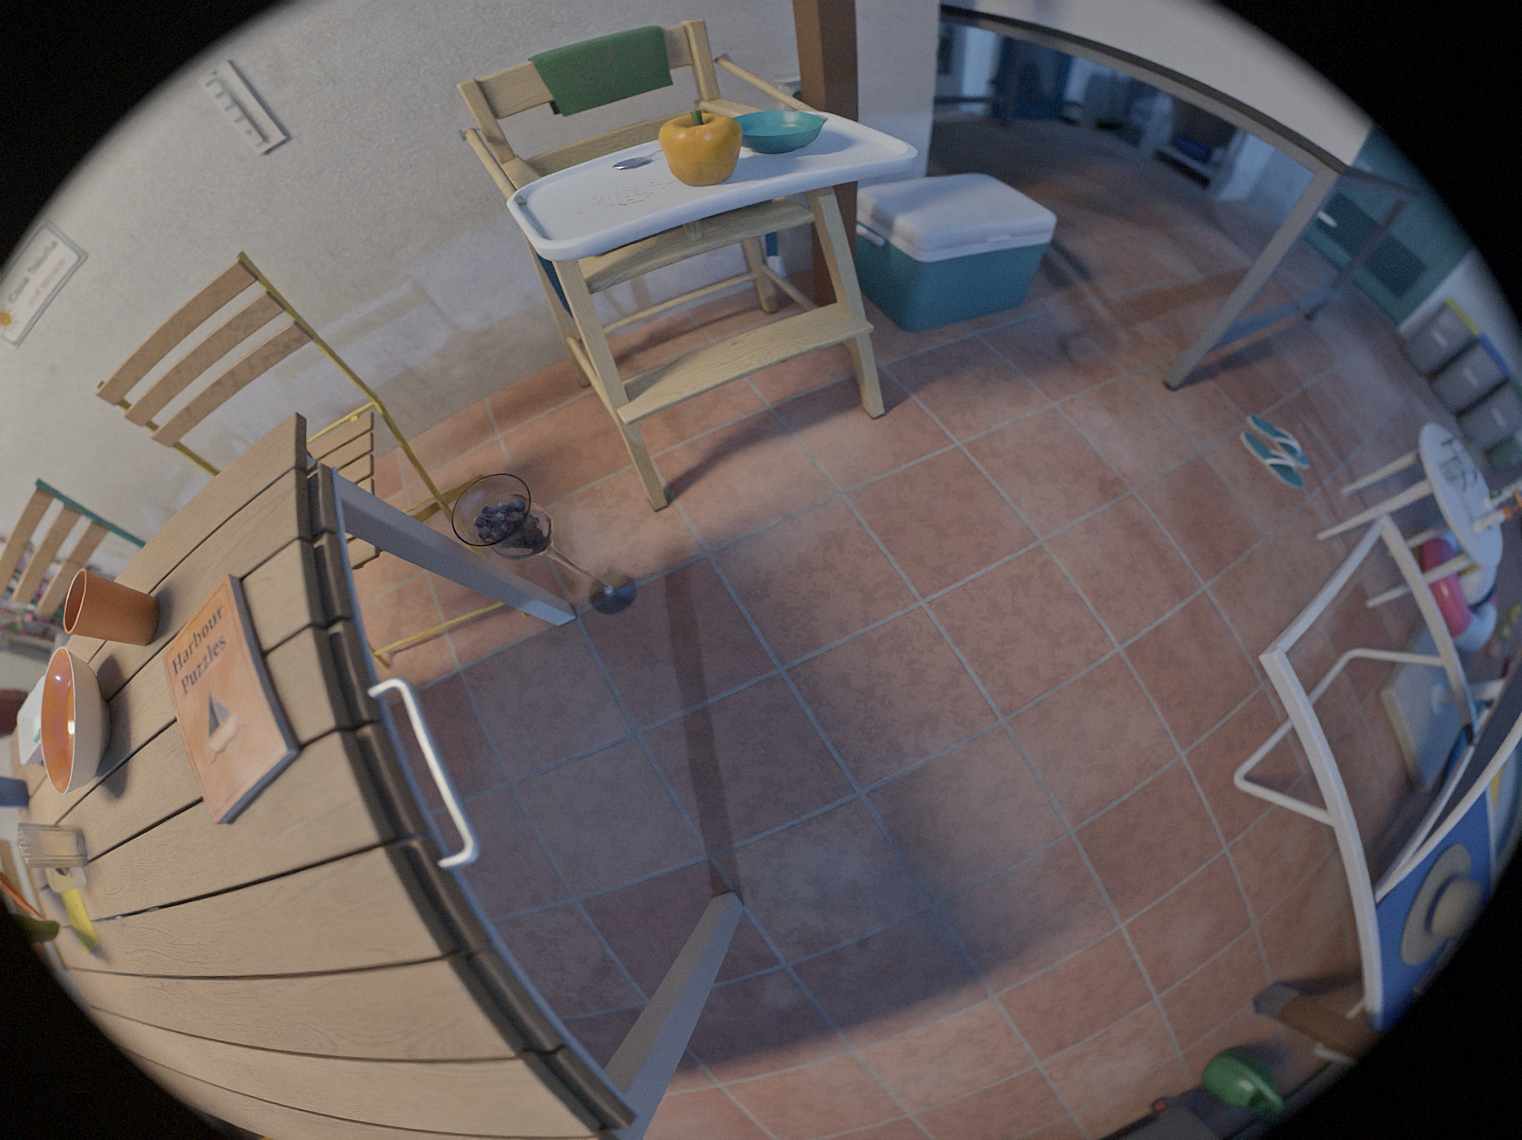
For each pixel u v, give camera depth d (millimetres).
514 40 429
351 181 564
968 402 1132
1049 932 754
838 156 436
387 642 1102
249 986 208
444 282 904
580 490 1163
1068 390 1118
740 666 1000
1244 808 761
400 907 233
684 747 962
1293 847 696
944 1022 712
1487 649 654
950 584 1004
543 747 988
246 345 740
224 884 241
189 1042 171
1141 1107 496
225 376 546
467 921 251
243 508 349
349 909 233
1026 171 1502
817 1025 743
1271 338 1125
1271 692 830
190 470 896
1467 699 438
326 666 295
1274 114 286
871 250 1080
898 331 1221
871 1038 718
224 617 300
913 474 1087
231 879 243
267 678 289
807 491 1099
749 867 875
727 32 539
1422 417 956
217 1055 170
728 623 1029
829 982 778
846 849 868
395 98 445
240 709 273
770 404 1181
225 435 893
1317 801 718
